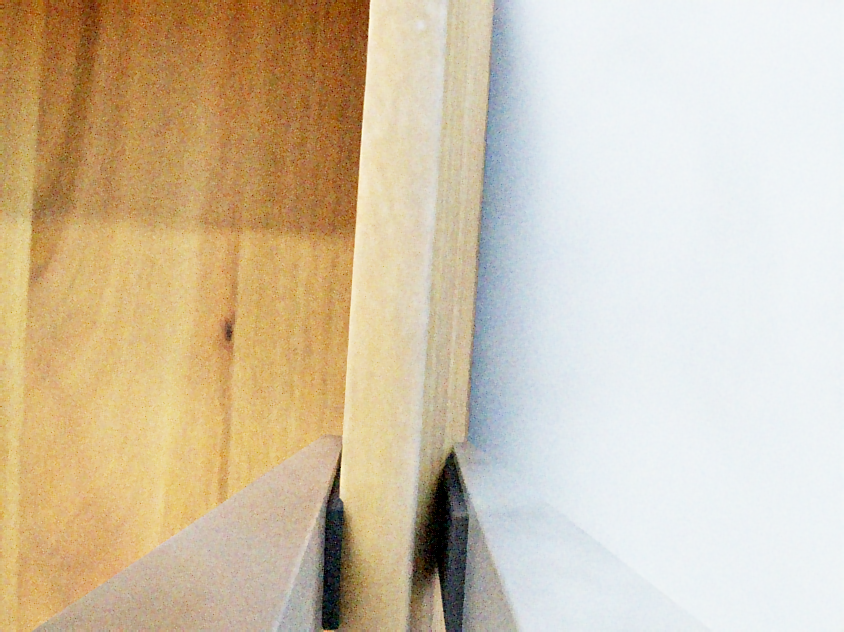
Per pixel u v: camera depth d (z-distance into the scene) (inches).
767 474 4.96
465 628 3.28
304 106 5.23
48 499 5.76
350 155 5.16
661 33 5.11
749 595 4.98
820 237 4.87
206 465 5.42
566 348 5.28
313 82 5.22
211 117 5.41
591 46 5.22
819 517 4.87
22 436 5.82
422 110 3.36
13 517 5.84
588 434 5.24
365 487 3.43
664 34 5.10
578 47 5.24
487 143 5.41
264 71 5.31
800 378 4.90
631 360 5.17
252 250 5.33
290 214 5.26
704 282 5.05
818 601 4.88
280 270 5.28
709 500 5.05
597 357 5.23
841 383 4.84
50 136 5.75
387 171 3.40
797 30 4.89
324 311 5.20
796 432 4.91
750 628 4.98
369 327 3.42
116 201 5.60
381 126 3.40
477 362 5.43
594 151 5.22
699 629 2.07
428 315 3.38
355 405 3.44
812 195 4.88
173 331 5.48
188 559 2.36
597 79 5.21
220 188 5.39
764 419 4.96
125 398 5.58
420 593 3.65
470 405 5.44
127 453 5.57
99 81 5.64
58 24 5.73
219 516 2.83
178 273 5.47
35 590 5.80
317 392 5.21
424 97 3.35
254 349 5.32
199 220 5.43
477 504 3.24
